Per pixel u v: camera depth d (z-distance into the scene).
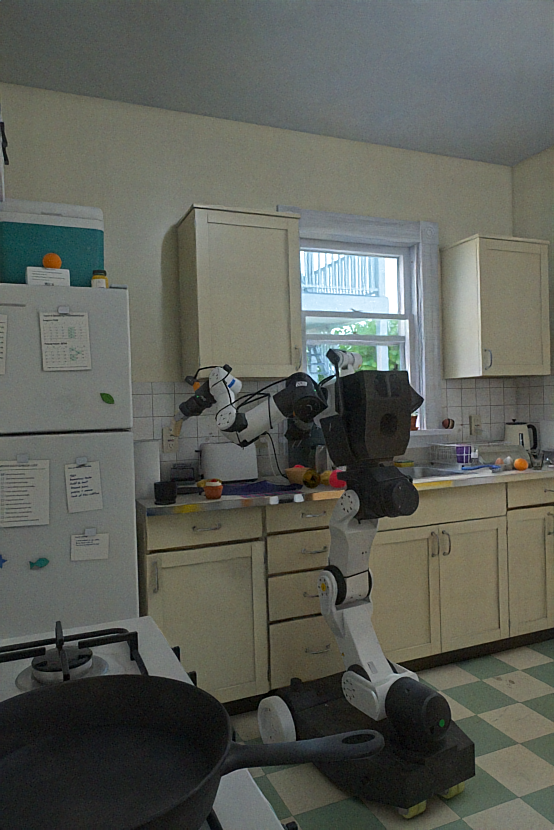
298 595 2.492
